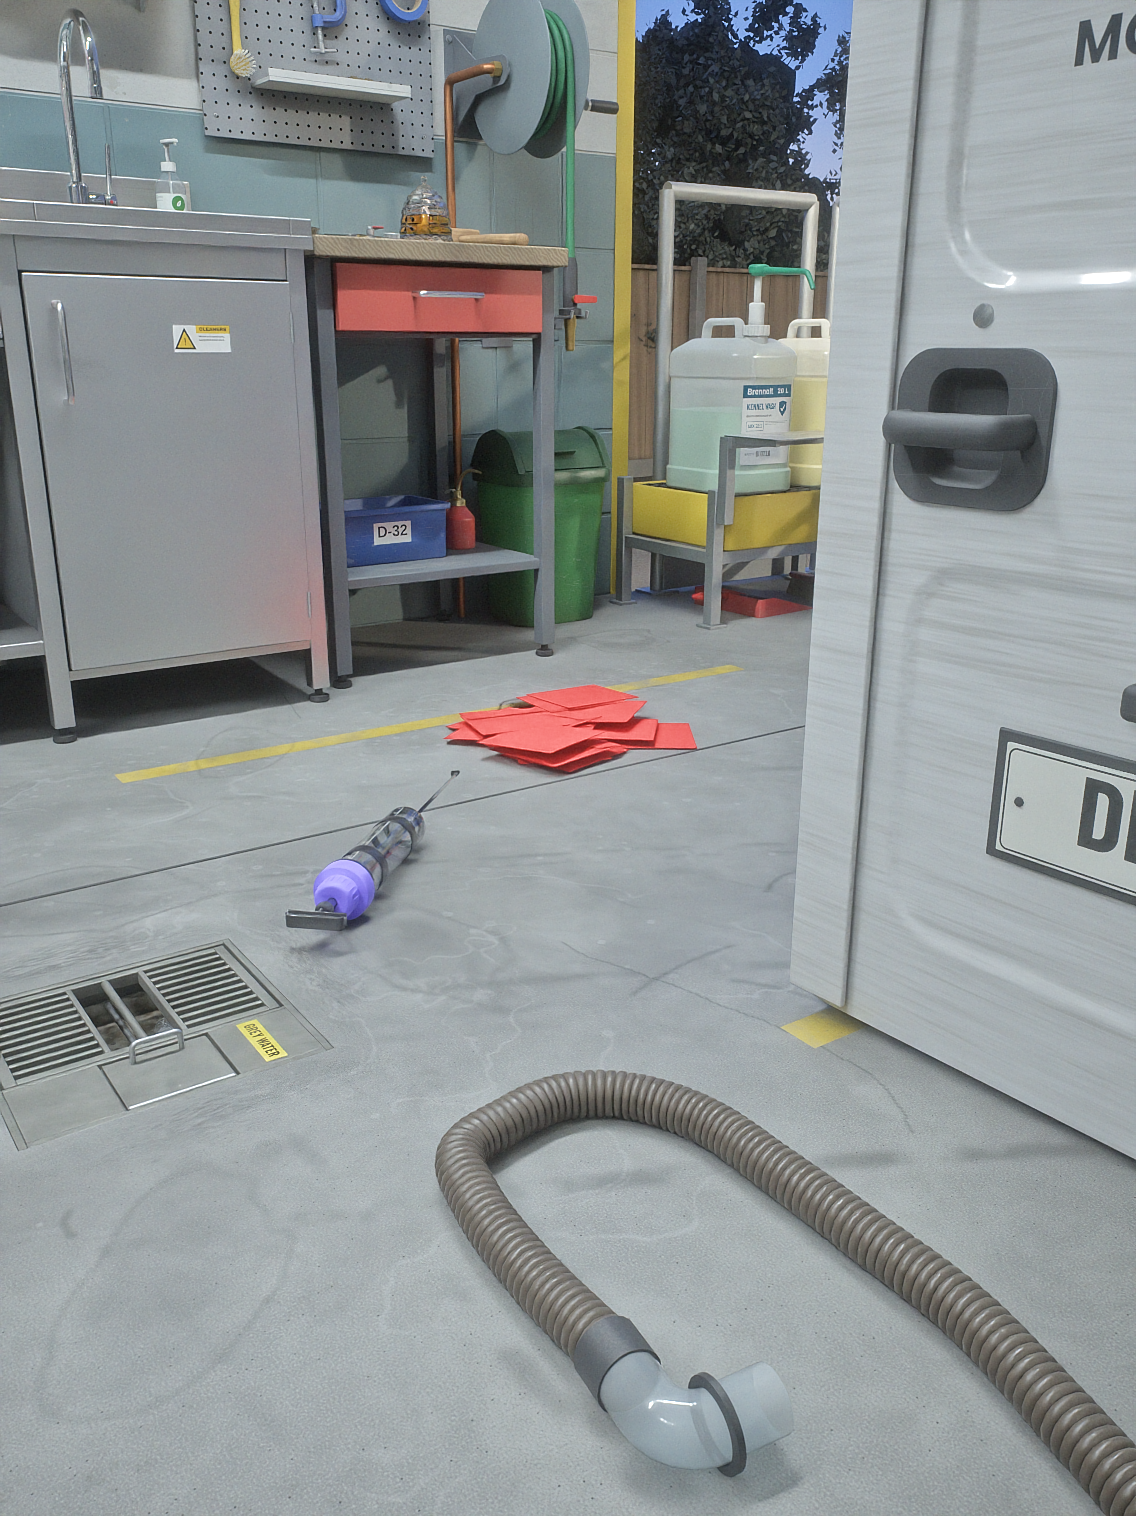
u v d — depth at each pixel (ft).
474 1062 4.128
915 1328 3.030
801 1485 2.618
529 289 8.536
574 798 6.514
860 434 3.786
